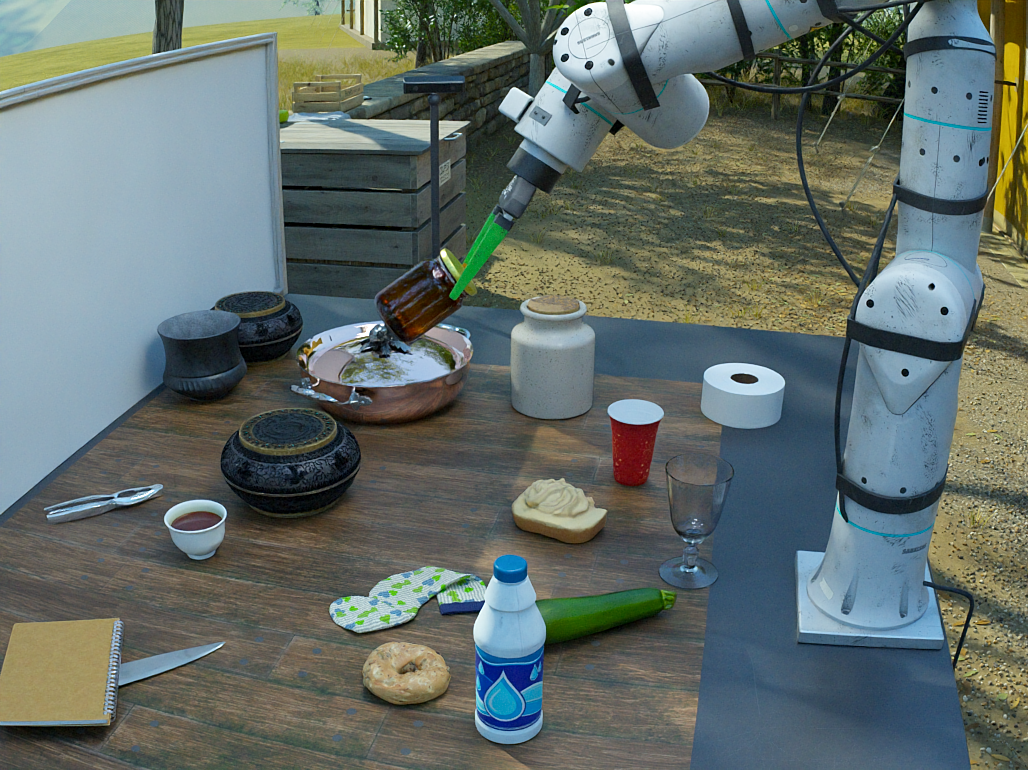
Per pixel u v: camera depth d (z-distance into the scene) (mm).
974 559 2637
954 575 2569
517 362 1669
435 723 991
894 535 1062
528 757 944
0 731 913
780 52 10605
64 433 1507
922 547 1079
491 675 933
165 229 1771
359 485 1464
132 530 1326
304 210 4186
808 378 1845
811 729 965
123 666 1040
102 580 1206
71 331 1507
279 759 929
